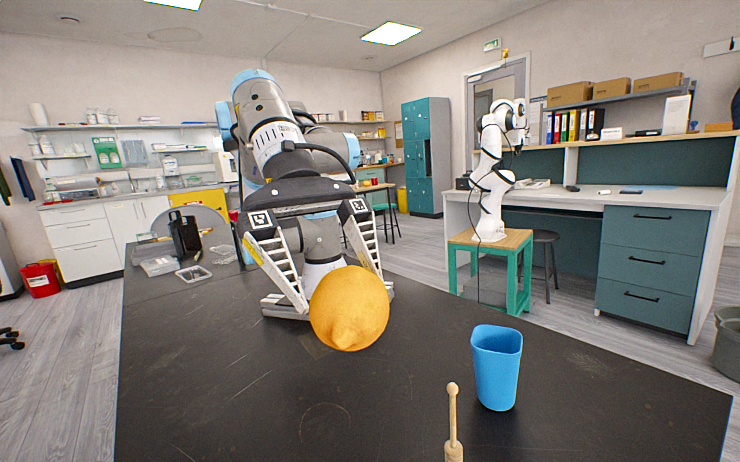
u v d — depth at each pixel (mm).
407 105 4878
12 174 3276
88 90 3536
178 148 3987
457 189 2624
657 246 1598
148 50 3808
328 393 487
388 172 6273
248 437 421
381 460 373
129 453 413
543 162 2515
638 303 1717
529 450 369
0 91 3148
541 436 385
